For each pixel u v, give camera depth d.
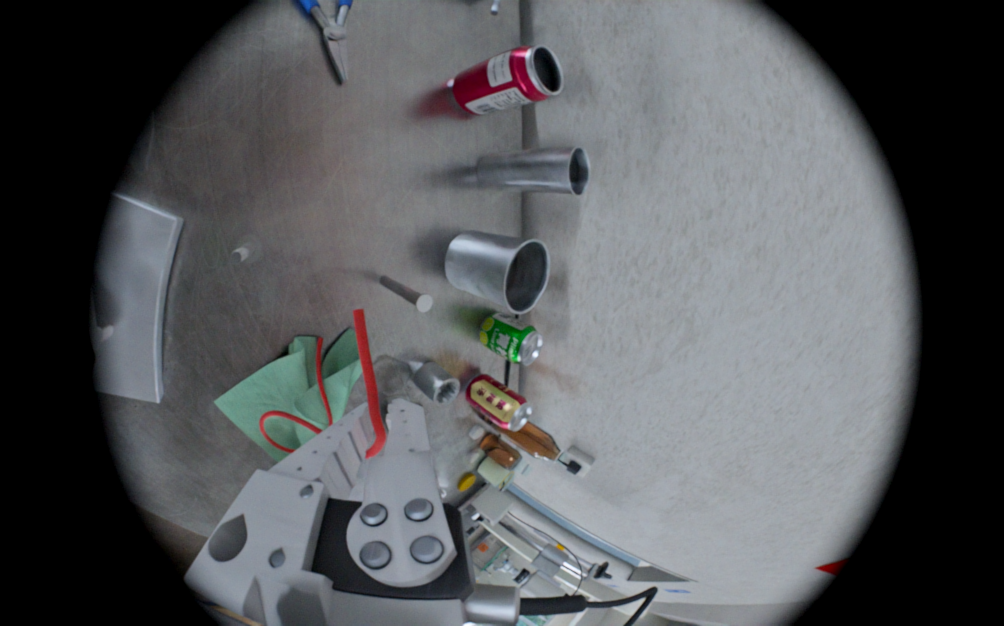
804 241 0.124
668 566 0.585
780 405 0.202
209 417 0.097
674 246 0.269
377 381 0.267
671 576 0.669
